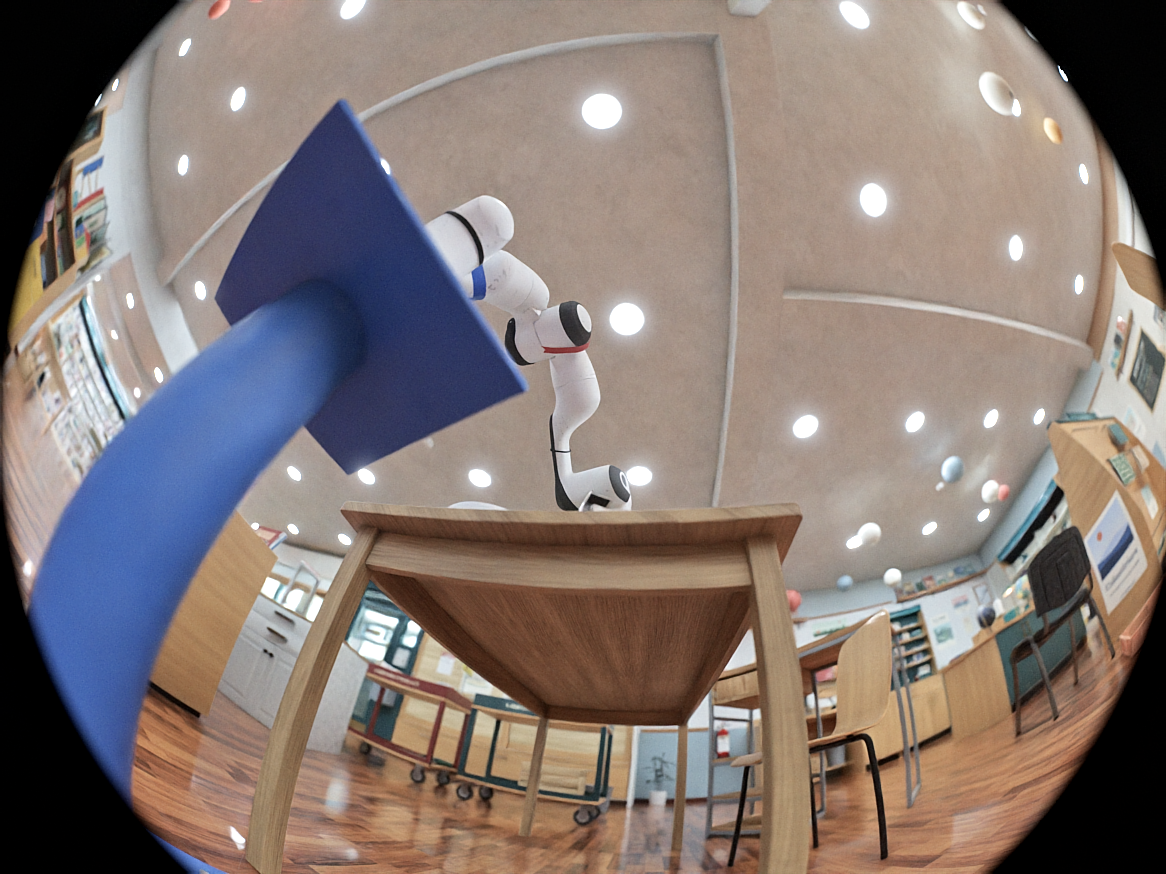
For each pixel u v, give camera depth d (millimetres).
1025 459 2612
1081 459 669
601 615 707
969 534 3644
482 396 359
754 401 2554
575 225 2125
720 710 3566
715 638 757
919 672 2978
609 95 1571
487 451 3431
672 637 761
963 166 1188
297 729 302
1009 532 3126
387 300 300
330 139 199
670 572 489
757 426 2686
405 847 471
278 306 235
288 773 242
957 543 3791
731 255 2093
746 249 1907
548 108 1648
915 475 3045
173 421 129
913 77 920
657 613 680
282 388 222
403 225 255
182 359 2733
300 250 266
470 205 509
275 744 262
